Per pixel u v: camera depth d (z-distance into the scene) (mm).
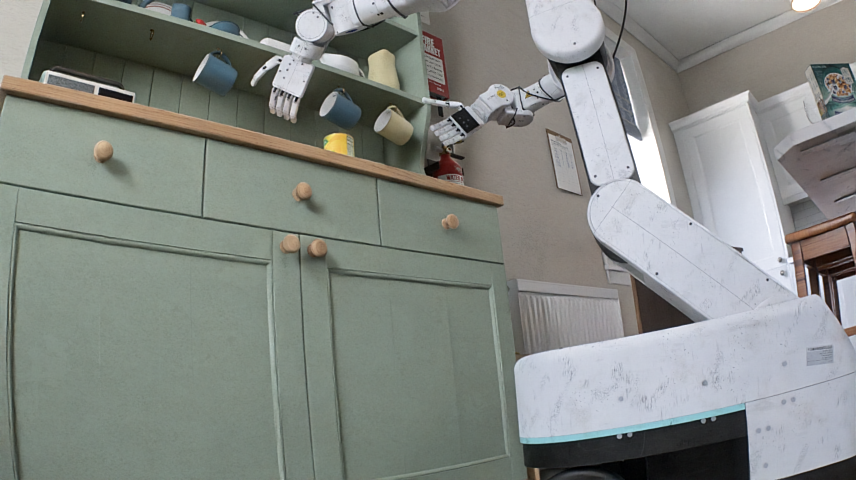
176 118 1065
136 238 961
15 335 759
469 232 1575
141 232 971
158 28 1362
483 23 2847
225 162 1134
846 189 1942
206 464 925
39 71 1263
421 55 1987
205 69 1396
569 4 1178
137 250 963
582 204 2968
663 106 4401
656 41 4639
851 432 643
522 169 2676
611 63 1335
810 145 1469
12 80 833
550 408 861
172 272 1000
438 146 2319
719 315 925
